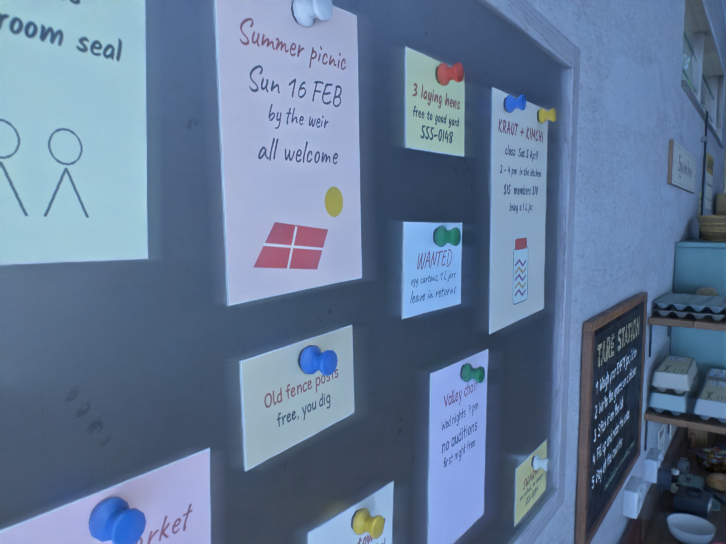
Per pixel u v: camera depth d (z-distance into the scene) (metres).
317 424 0.455
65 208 0.284
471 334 0.689
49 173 0.277
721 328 1.700
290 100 0.411
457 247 0.644
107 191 0.301
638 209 1.596
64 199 0.283
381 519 0.496
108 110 0.299
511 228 0.775
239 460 0.390
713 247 2.164
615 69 1.288
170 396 0.341
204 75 0.350
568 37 0.992
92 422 0.302
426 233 0.584
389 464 0.550
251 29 0.377
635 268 1.604
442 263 0.616
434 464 0.624
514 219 0.783
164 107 0.328
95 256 0.298
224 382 0.375
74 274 0.290
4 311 0.264
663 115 1.867
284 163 0.409
